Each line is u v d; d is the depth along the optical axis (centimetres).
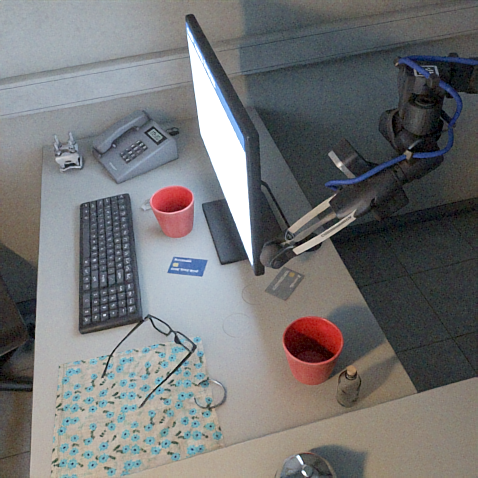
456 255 215.8
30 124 154.3
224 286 112.9
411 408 71.6
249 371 97.1
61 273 119.2
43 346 104.5
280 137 180.7
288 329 92.2
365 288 206.3
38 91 143.3
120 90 149.1
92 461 86.5
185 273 116.4
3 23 133.7
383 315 196.1
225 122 91.4
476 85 68.2
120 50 146.0
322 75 167.9
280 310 107.0
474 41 173.7
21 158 161.2
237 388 94.6
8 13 132.4
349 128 185.6
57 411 93.7
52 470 85.9
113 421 91.5
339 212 71.8
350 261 217.5
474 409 70.9
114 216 129.1
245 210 91.7
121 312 106.5
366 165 66.5
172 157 147.9
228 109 85.4
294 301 108.5
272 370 96.9
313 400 91.9
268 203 130.4
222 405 92.4
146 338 104.2
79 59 144.9
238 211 100.3
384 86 177.0
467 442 67.7
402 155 66.5
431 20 158.8
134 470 84.9
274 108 171.9
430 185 217.1
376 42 159.3
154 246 123.6
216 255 120.0
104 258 119.2
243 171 84.7
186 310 108.7
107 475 84.7
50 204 138.3
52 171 149.5
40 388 97.5
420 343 186.0
